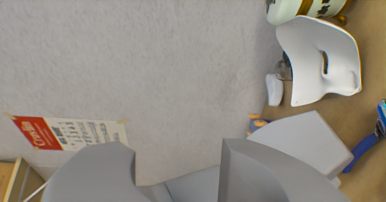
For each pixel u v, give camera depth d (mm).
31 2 662
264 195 104
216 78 868
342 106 493
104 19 698
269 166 104
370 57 423
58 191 84
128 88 916
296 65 535
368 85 425
